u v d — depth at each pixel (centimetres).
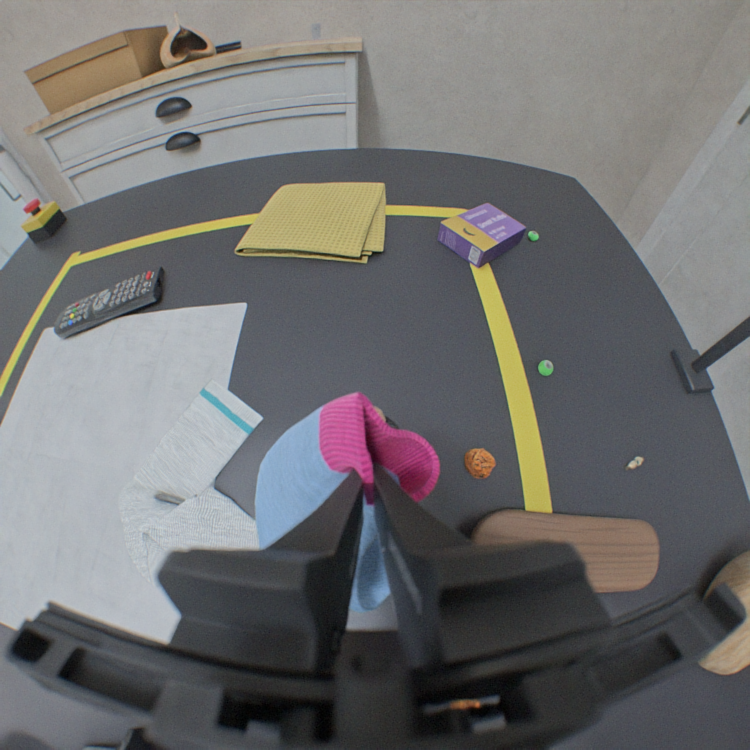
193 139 54.4
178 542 17.6
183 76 40.3
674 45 41.5
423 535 7.2
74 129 42.9
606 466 22.8
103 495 19.9
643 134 68.3
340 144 63.9
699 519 19.6
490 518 17.9
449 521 21.1
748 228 48.0
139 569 17.3
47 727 9.6
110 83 38.2
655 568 15.1
